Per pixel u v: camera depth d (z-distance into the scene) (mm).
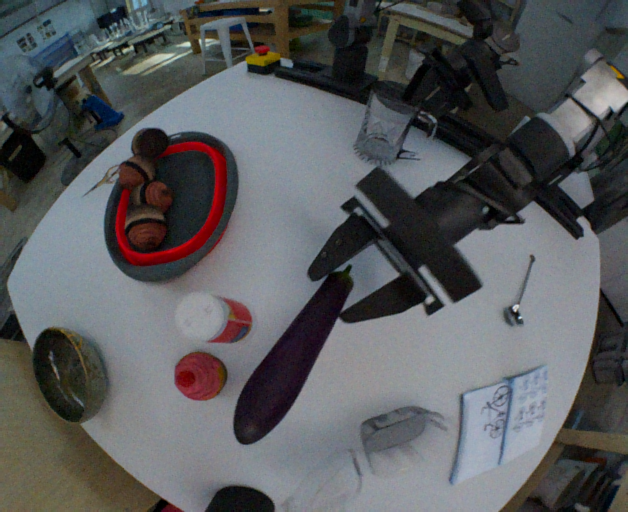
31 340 251
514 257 348
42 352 210
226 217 313
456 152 434
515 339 296
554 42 829
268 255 334
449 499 192
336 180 386
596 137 167
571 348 284
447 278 155
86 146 1409
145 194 297
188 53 2111
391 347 293
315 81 477
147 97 1674
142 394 252
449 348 293
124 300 299
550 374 269
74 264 314
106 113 1430
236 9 1492
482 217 189
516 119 1814
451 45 2236
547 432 221
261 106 462
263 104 465
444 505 187
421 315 309
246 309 286
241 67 547
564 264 349
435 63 226
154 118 453
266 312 305
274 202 366
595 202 744
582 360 271
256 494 196
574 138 117
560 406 240
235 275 322
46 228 338
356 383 275
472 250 349
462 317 309
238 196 368
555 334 296
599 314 1032
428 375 279
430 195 163
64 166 1360
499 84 201
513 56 702
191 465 218
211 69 1843
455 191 191
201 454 227
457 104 290
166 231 314
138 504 177
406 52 2224
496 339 296
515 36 147
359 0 247
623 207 529
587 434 337
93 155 1349
